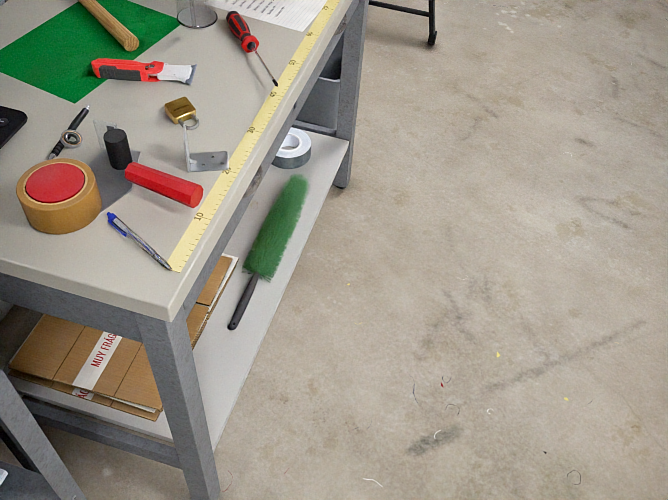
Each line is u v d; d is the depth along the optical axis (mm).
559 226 2166
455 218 2162
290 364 1771
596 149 2435
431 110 2529
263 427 1650
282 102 1089
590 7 3116
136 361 1463
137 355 1473
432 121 2485
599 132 2501
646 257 2099
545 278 2018
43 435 916
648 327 1920
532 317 1919
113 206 915
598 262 2073
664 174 2366
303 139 1970
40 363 1446
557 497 1578
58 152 970
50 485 977
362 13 1717
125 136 931
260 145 1017
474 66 2739
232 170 976
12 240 866
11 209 901
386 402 1714
